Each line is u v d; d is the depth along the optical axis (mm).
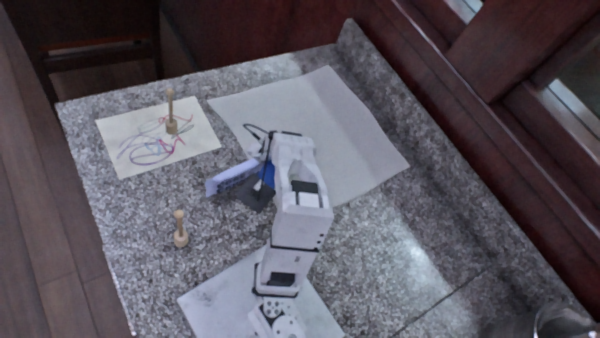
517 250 652
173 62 1935
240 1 1303
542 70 599
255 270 491
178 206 609
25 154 1502
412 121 762
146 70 1866
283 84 803
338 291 605
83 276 1335
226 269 568
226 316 535
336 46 891
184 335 518
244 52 1411
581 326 545
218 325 526
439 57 686
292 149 480
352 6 845
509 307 669
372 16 803
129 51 1382
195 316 525
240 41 1410
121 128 654
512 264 670
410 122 768
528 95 611
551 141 603
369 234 672
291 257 416
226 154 681
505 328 573
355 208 692
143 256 557
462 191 712
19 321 1222
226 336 522
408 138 788
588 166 569
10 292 1256
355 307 599
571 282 620
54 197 1451
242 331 530
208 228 603
